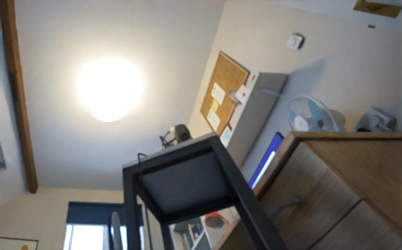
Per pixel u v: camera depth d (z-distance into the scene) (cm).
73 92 243.5
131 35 214.3
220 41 205.6
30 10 201.5
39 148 283.0
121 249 81.5
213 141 54.7
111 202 308.0
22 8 200.4
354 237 36.1
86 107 253.3
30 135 271.9
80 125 265.6
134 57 225.2
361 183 39.3
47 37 213.8
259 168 120.8
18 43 215.2
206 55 225.4
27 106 251.6
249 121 138.3
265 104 132.2
